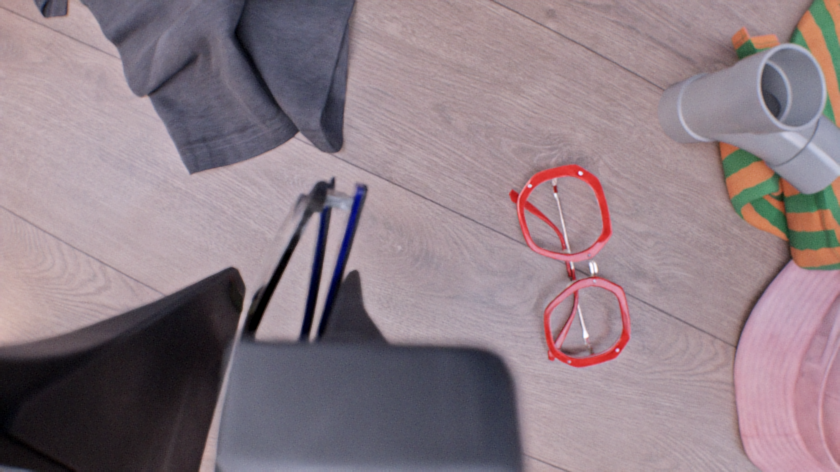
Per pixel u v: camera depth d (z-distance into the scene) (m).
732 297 0.380
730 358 0.385
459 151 0.365
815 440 0.327
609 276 0.376
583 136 0.365
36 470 0.063
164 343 0.102
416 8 0.354
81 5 0.348
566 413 0.388
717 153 0.367
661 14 0.355
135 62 0.345
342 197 0.129
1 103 0.355
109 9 0.346
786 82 0.272
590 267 0.375
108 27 0.339
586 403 0.387
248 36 0.333
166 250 0.370
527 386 0.385
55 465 0.068
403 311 0.377
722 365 0.386
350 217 0.130
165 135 0.361
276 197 0.367
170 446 0.105
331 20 0.341
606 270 0.376
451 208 0.369
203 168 0.351
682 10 0.355
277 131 0.353
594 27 0.356
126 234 0.368
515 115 0.363
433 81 0.359
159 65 0.335
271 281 0.124
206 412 0.125
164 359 0.102
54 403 0.067
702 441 0.393
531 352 0.382
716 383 0.387
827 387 0.309
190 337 0.115
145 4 0.342
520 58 0.358
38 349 0.072
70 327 0.375
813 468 0.360
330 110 0.358
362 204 0.129
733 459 0.395
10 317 0.374
